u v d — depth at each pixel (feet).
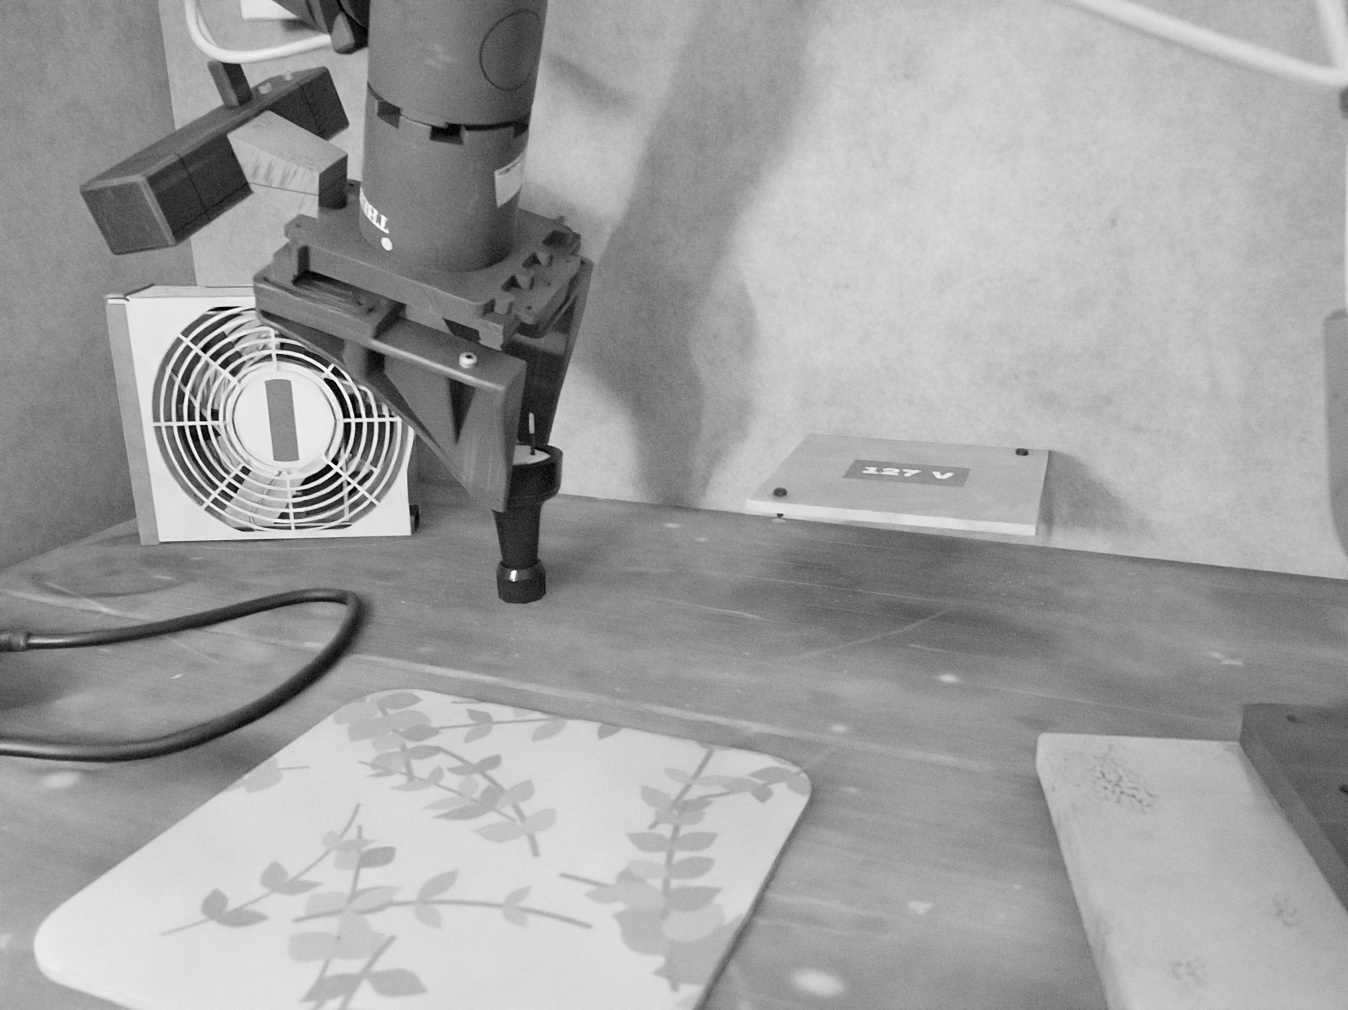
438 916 0.999
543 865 1.066
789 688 1.420
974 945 0.972
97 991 0.927
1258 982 0.858
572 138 1.993
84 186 1.320
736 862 1.066
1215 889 0.963
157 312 1.832
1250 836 1.033
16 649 1.507
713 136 1.901
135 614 1.674
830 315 1.915
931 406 1.897
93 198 1.322
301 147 1.445
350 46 1.337
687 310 2.007
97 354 2.183
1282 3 1.559
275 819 1.144
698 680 1.444
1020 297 1.796
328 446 1.923
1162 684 1.413
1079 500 1.852
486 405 1.476
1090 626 1.577
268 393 1.889
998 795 1.187
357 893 1.031
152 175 1.301
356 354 1.437
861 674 1.452
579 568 1.815
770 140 1.868
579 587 1.741
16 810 1.189
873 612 1.634
